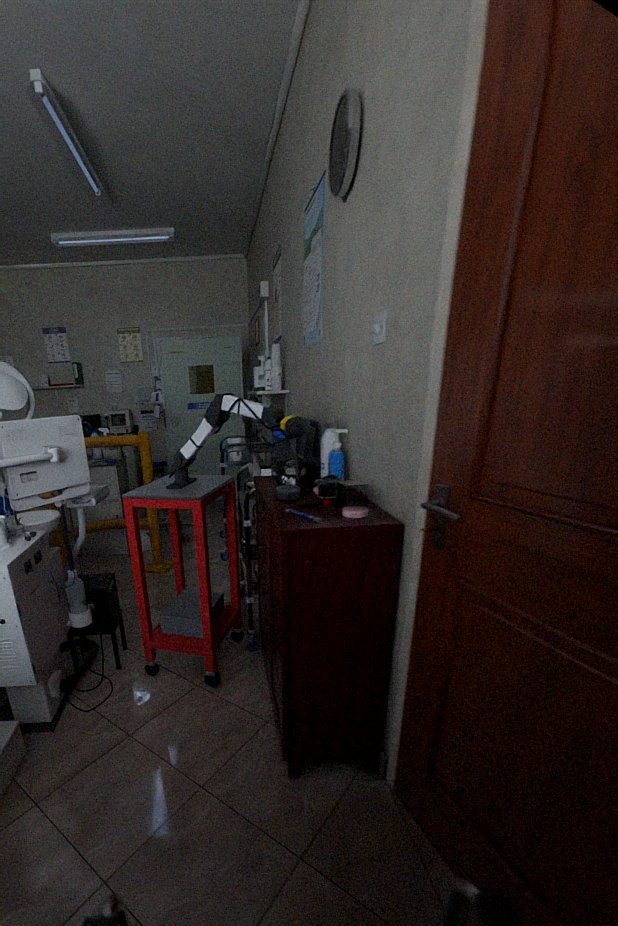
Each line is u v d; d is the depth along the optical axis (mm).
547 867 912
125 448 5572
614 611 706
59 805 1487
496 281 828
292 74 2301
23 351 5612
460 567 1020
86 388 5793
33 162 3061
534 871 945
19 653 1589
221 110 2611
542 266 748
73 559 2268
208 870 1259
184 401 4595
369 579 1267
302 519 1289
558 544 780
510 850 1001
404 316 1156
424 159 1014
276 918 1137
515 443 841
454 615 1063
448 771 1172
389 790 1474
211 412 1704
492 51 784
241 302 5483
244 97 2512
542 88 716
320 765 1587
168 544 4019
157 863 1286
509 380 835
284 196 2709
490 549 928
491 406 892
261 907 1163
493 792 1025
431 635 1156
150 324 5543
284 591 1275
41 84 2258
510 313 824
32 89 2292
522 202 768
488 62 794
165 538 4191
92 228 4251
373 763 1522
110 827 1401
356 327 1536
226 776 1564
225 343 4406
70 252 4899
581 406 716
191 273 5355
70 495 1915
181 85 2392
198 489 1835
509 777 971
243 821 1396
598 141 650
